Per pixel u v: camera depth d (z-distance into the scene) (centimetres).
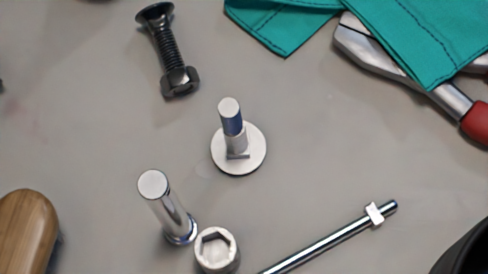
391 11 48.4
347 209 48.0
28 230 43.9
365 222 47.2
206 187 48.1
